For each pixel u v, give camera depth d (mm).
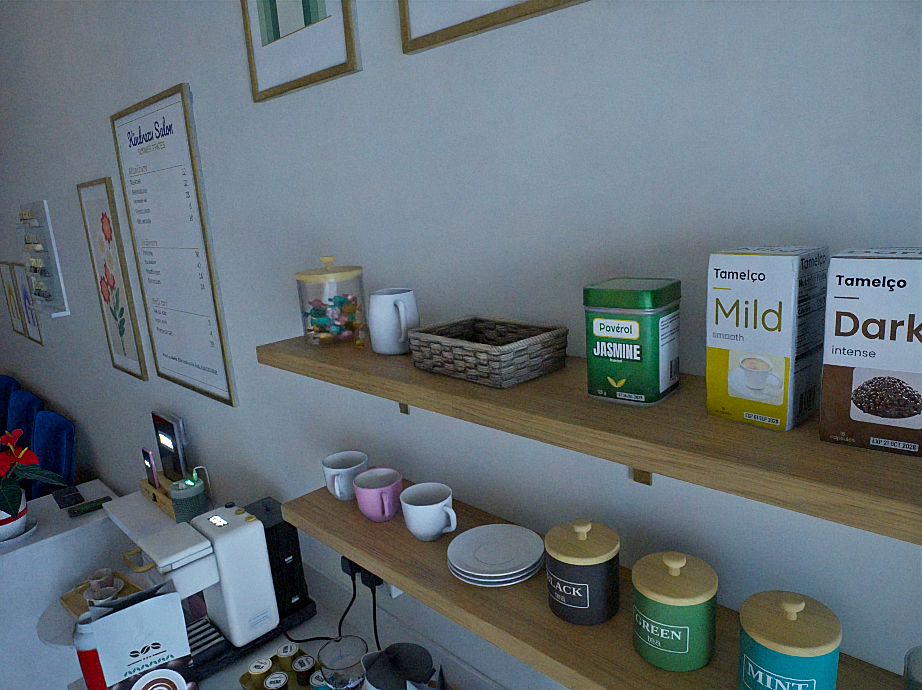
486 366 721
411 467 1143
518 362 721
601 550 726
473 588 825
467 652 1147
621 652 690
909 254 466
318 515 1049
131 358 2142
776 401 537
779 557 691
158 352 1932
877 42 528
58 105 2180
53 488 2911
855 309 475
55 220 2524
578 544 741
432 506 914
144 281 1886
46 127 2343
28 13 2220
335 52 1022
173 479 1919
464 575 817
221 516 1358
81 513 2441
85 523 2371
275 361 992
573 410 631
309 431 1384
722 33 615
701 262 682
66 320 2743
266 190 1292
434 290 996
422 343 798
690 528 763
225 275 1512
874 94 538
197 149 1467
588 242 778
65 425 2879
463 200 911
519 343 713
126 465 2545
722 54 620
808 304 529
